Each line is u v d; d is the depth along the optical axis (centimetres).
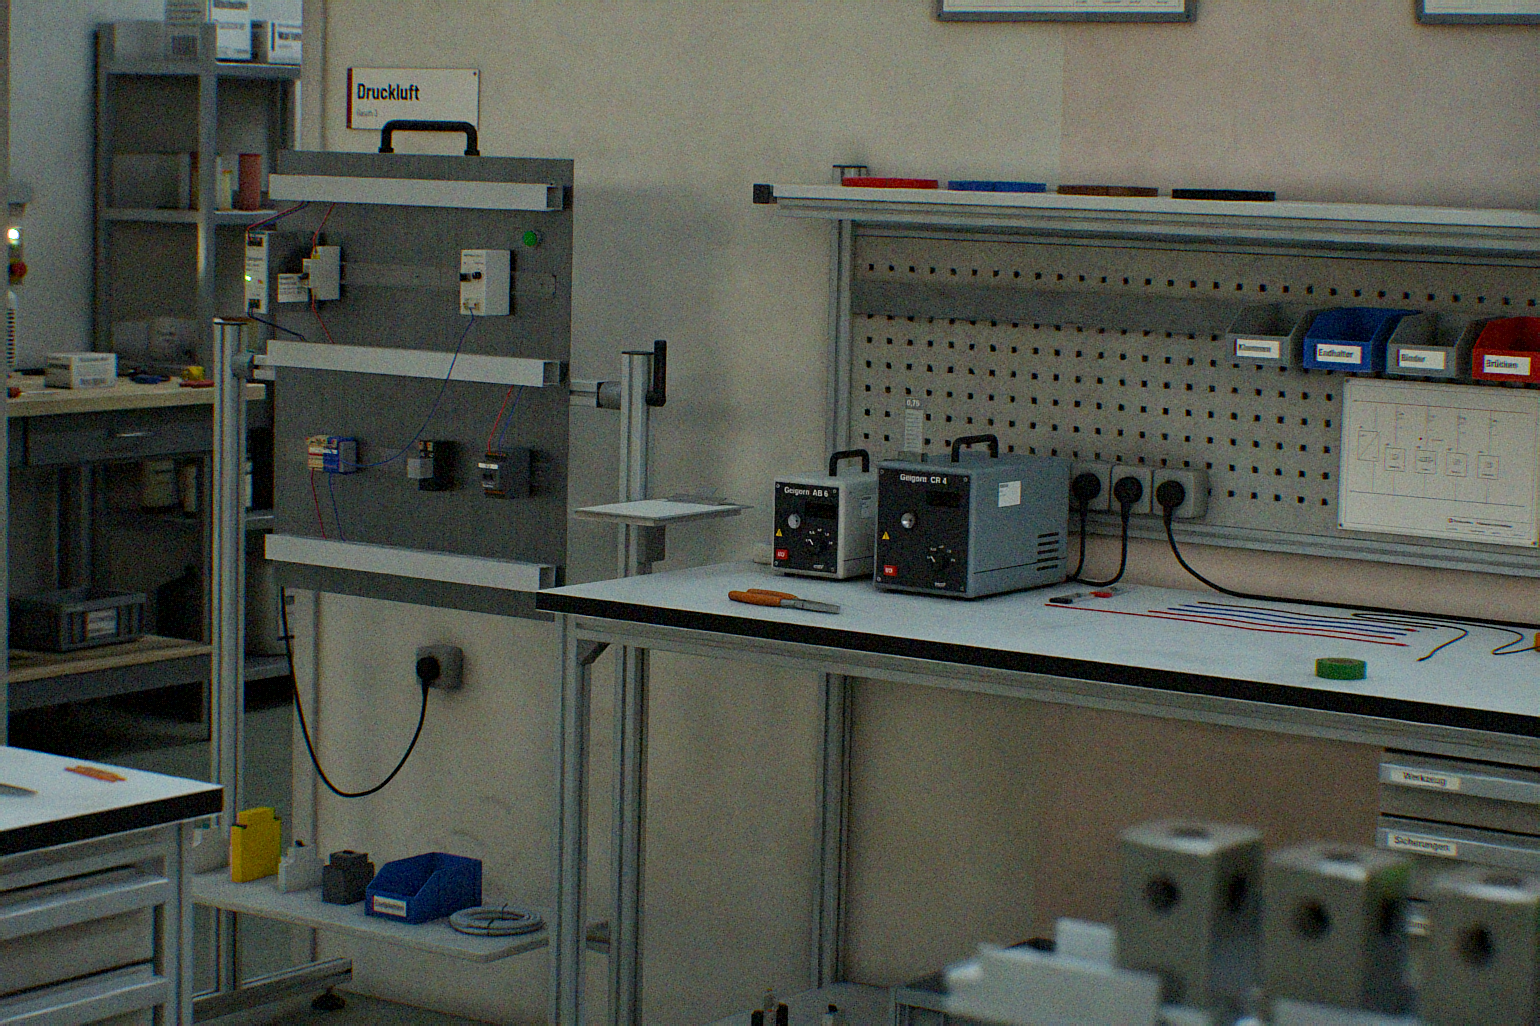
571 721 493.7
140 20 910.1
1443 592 491.9
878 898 552.4
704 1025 532.4
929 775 545.0
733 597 485.9
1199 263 507.0
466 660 598.8
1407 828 418.8
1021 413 526.6
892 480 496.4
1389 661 445.0
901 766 548.0
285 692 943.5
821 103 547.3
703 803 571.3
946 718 542.4
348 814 617.6
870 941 553.9
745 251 558.0
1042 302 522.3
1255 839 158.9
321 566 565.3
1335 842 504.8
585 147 575.3
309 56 607.6
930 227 534.8
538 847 592.5
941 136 534.9
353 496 560.0
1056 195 493.8
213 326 883.1
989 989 161.1
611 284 574.3
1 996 326.1
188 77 926.4
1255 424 503.7
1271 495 503.0
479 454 544.0
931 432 536.2
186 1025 344.5
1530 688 425.4
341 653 615.6
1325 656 447.9
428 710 604.7
